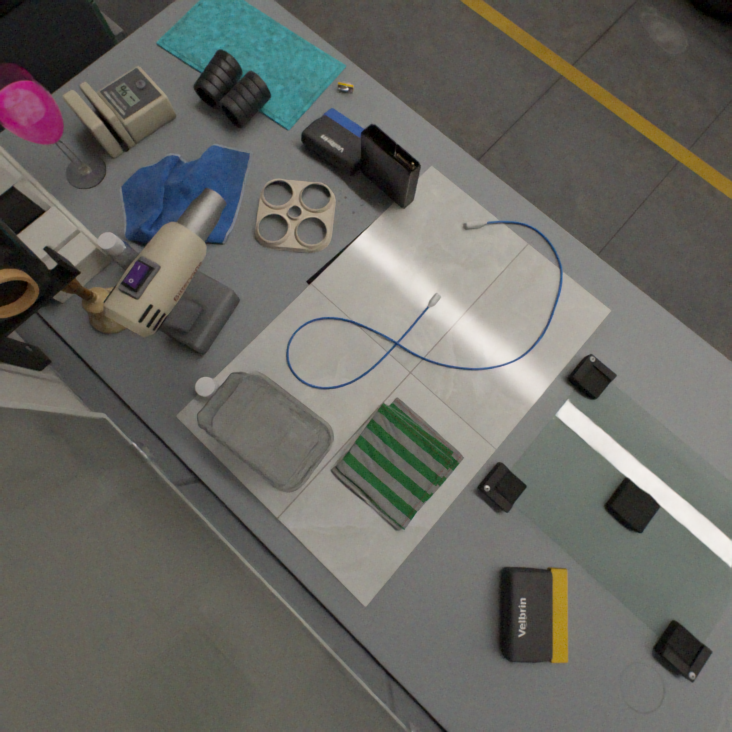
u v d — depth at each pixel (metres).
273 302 0.720
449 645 0.617
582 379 0.690
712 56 1.972
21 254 0.405
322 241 0.731
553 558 0.646
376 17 1.969
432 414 0.684
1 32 0.797
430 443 0.666
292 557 0.636
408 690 0.603
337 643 0.565
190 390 0.685
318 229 0.751
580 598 0.635
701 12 2.026
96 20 0.903
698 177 1.832
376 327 0.712
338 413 0.680
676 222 1.783
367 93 0.814
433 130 0.801
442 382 0.695
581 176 1.818
